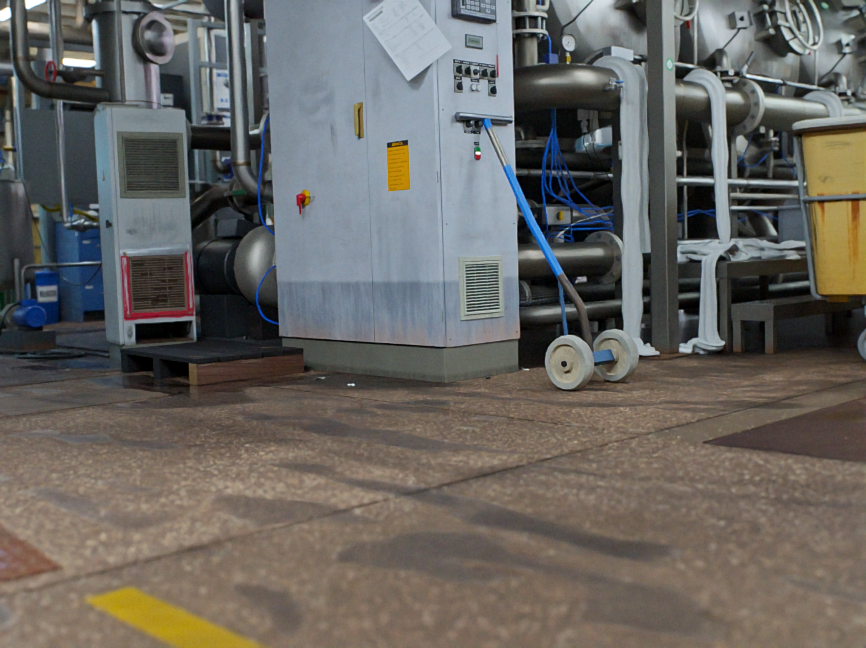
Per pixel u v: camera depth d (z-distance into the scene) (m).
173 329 5.535
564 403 3.432
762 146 7.602
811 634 1.373
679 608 1.486
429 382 4.085
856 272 4.138
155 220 5.137
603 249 5.080
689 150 6.732
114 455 2.785
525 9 4.634
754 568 1.655
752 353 4.729
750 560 1.696
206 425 3.228
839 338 5.281
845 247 4.146
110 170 5.024
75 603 1.595
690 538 1.833
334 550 1.832
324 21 4.403
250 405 3.624
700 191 7.349
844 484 2.191
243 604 1.565
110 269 5.173
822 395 3.419
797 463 2.409
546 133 5.727
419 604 1.539
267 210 13.881
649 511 2.025
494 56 4.175
